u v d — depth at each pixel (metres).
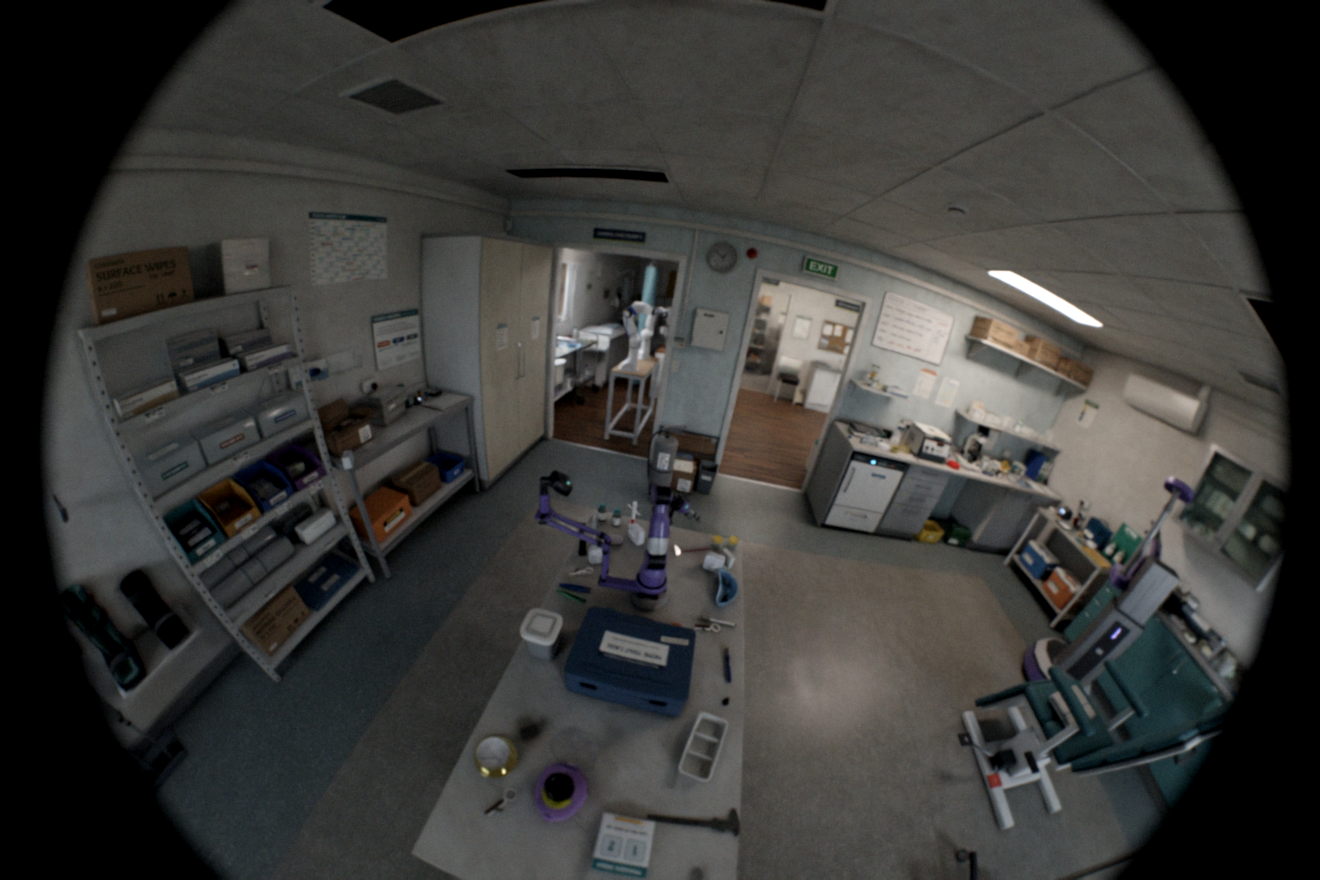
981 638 2.034
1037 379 2.754
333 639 1.394
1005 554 3.091
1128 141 0.278
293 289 1.022
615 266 6.751
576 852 0.514
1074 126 0.359
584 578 1.331
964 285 2.591
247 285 0.828
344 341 1.698
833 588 2.506
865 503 3.042
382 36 0.446
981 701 1.392
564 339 4.703
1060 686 0.899
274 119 0.651
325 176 1.156
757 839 0.994
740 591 1.387
